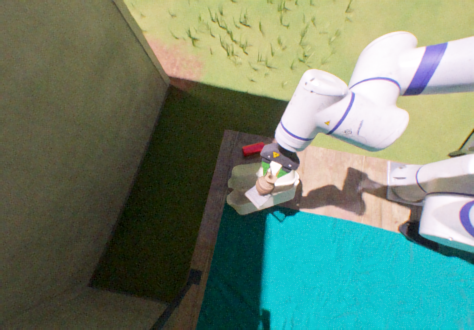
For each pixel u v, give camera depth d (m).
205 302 0.844
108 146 1.471
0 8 0.891
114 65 1.376
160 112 2.051
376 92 0.369
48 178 1.135
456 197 0.686
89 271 1.626
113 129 1.482
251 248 0.891
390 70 0.377
